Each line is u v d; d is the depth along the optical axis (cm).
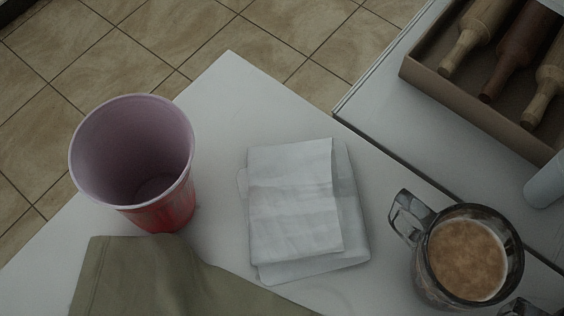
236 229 44.6
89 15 169.2
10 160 142.1
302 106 50.8
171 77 156.5
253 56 160.6
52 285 41.8
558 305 41.2
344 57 160.9
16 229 131.9
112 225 44.6
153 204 34.8
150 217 37.8
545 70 53.8
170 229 42.8
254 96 51.3
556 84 53.1
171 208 38.2
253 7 170.8
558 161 43.6
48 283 41.8
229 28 166.2
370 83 57.1
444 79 52.7
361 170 47.5
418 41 55.1
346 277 42.6
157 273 40.0
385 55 59.1
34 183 138.7
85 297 41.2
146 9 170.3
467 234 37.5
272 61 159.8
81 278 41.9
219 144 48.7
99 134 38.0
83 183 34.8
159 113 38.6
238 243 44.0
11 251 128.9
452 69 54.2
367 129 54.2
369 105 55.7
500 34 60.6
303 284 42.3
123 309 40.8
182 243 41.1
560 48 54.5
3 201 135.8
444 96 54.5
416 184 46.8
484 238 37.4
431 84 54.5
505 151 53.1
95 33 165.2
